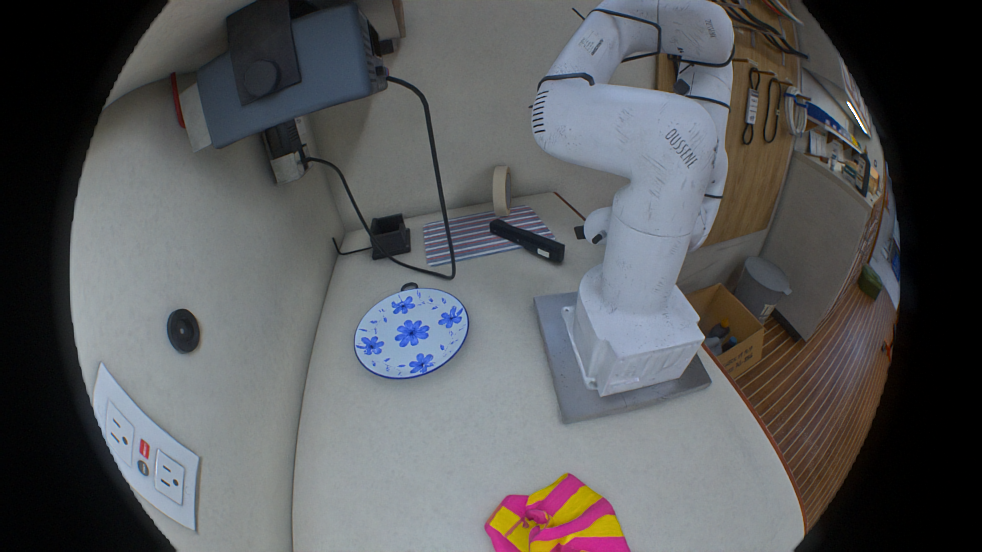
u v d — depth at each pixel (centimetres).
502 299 45.0
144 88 8.9
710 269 117.7
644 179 20.1
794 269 101.4
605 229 37.0
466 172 68.3
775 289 92.0
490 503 22.8
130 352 9.4
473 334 40.1
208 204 21.5
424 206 70.9
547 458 25.9
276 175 35.5
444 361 34.7
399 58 49.6
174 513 6.3
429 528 21.0
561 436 27.6
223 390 19.2
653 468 22.9
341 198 64.4
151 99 10.6
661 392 28.1
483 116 61.1
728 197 91.2
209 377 17.9
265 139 33.0
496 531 20.0
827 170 67.7
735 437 22.6
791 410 76.7
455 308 42.5
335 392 33.7
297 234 42.6
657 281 24.3
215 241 22.4
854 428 42.3
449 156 65.0
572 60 23.6
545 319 38.9
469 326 41.3
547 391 32.1
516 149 67.4
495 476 25.0
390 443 28.3
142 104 9.5
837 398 65.6
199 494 10.7
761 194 95.3
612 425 27.6
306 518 20.6
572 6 48.3
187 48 9.7
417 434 29.1
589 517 18.1
